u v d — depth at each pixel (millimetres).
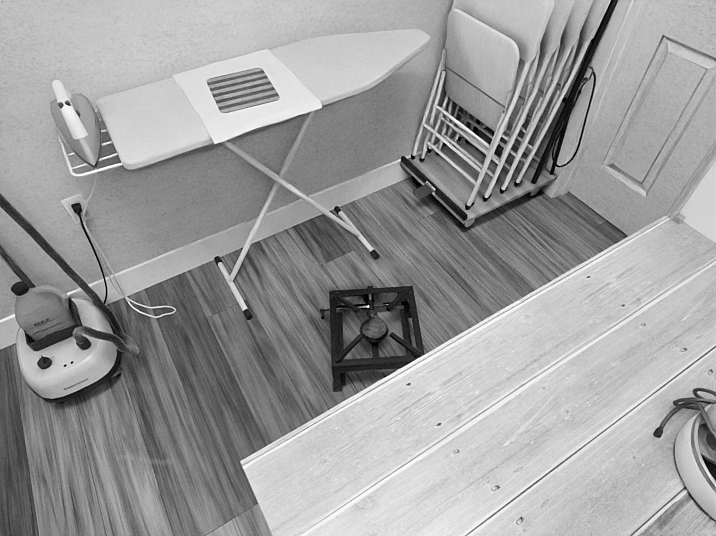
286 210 2234
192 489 1567
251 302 2044
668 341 1030
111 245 1878
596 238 2252
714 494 777
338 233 2296
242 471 1601
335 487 851
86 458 1635
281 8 1612
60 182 1610
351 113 2071
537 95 1957
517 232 2284
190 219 1996
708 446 822
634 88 1929
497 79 1818
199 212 1996
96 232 1806
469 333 1050
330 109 1998
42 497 1557
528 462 873
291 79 1519
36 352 1650
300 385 1796
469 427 916
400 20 1889
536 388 965
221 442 1664
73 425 1710
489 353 1017
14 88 1364
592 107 2049
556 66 1927
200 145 1335
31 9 1267
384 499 837
